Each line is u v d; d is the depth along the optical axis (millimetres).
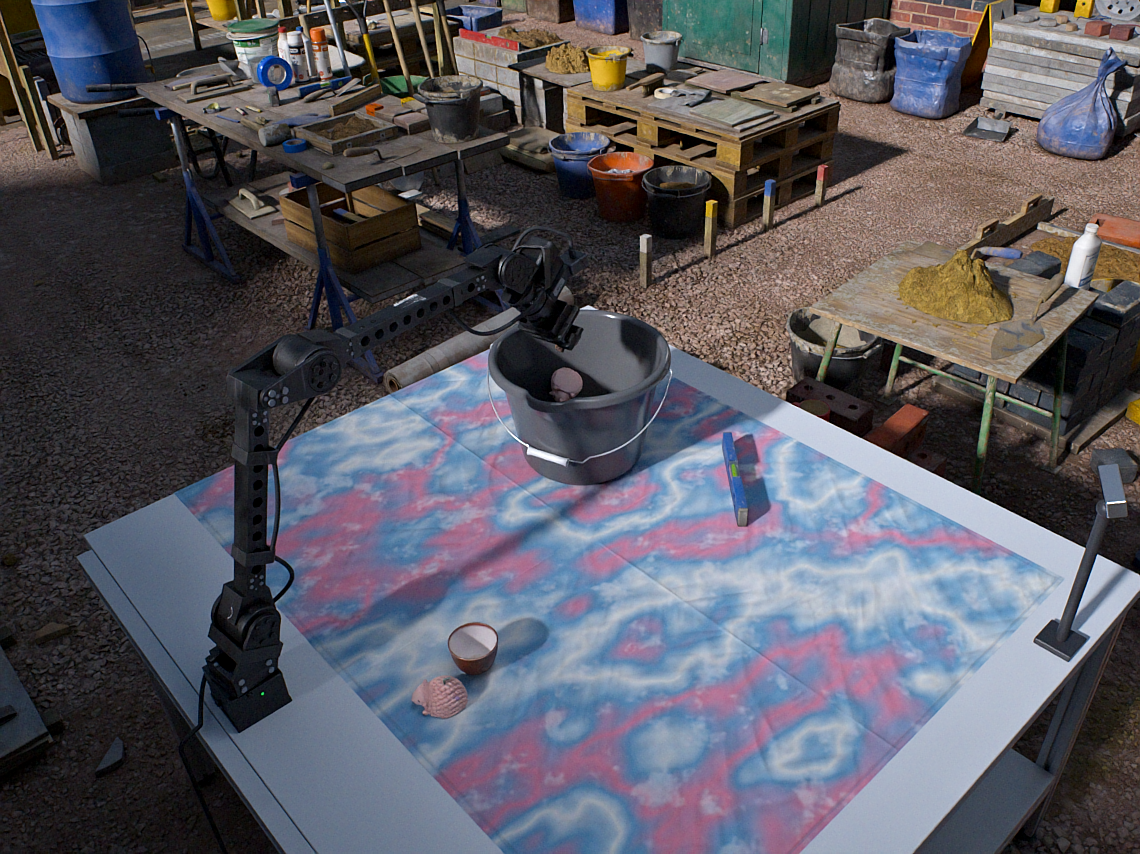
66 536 2985
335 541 1802
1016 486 3064
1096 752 2238
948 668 1511
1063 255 4356
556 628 1607
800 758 1385
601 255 4548
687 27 6901
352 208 4243
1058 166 5355
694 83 5136
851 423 2530
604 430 1801
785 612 1621
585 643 1578
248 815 2175
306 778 1381
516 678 1522
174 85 4234
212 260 4559
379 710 1478
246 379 1293
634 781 1363
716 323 3968
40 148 6102
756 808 1321
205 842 2122
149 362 3866
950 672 1504
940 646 1548
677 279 4328
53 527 3022
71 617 2704
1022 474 3102
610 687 1502
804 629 1588
